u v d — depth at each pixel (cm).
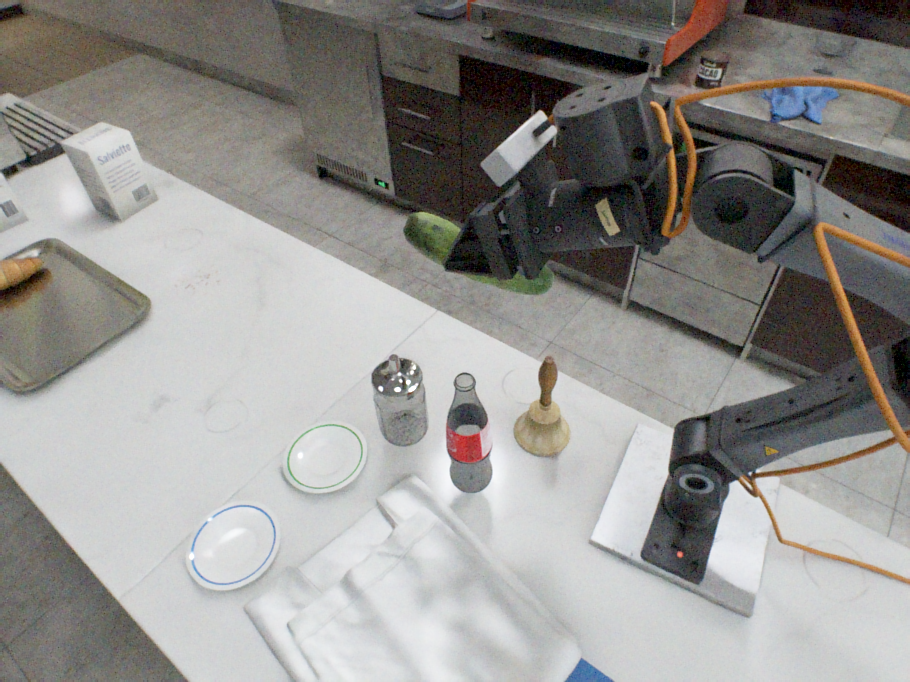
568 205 49.2
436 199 262.7
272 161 328.0
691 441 65.4
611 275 226.8
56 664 147.5
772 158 44.6
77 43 481.9
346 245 270.9
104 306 107.0
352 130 267.6
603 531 73.2
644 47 168.3
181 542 75.1
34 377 95.0
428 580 69.8
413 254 264.8
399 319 103.1
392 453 83.8
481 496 78.6
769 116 159.0
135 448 85.3
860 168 152.3
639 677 62.7
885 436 190.2
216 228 124.2
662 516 73.3
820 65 183.7
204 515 77.5
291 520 76.8
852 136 150.4
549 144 208.5
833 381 54.5
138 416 89.4
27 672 146.2
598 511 76.6
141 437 86.6
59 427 88.2
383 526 75.7
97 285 111.3
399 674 62.8
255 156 332.7
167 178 139.6
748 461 61.0
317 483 79.3
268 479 81.2
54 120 157.0
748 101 165.8
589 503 77.5
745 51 192.7
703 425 66.5
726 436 61.4
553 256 239.6
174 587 70.8
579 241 50.2
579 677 62.6
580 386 91.5
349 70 245.7
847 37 180.8
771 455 59.1
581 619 67.2
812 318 185.8
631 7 186.3
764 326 198.4
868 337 177.9
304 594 69.4
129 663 147.7
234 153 336.0
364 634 65.8
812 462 184.3
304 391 92.2
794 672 62.4
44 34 503.1
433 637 65.2
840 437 54.2
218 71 407.8
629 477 78.5
